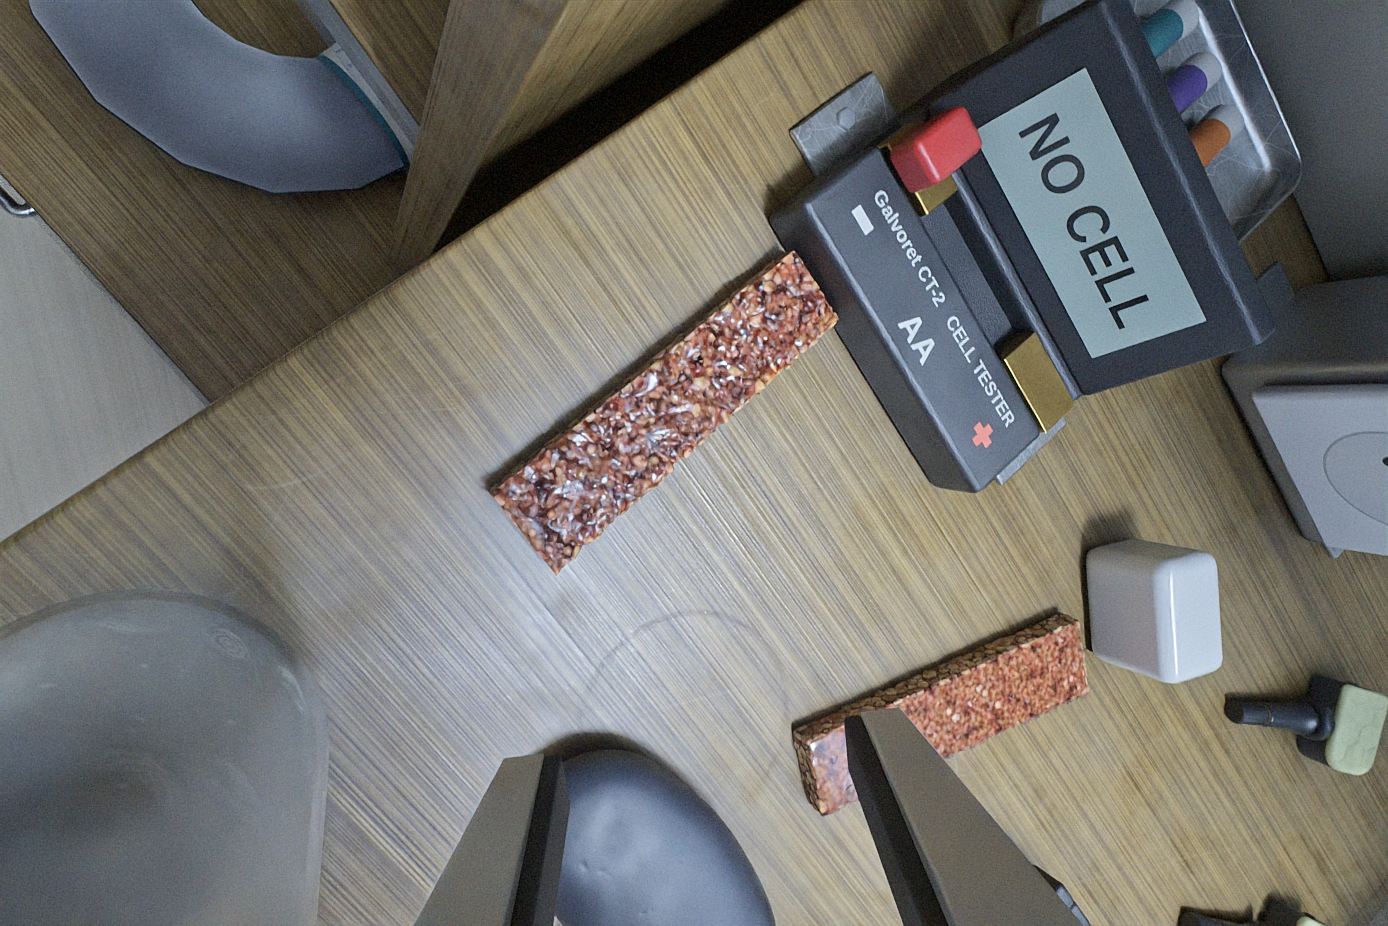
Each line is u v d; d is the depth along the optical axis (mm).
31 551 221
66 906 228
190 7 547
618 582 278
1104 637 344
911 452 318
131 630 229
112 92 531
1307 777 408
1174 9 331
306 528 243
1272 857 402
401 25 358
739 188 287
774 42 289
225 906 241
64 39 523
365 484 248
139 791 232
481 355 259
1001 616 337
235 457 236
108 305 985
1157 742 372
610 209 271
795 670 304
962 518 328
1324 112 354
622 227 273
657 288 278
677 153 278
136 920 233
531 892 76
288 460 241
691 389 273
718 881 270
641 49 310
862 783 88
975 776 337
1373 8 321
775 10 522
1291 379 347
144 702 231
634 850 258
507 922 72
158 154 598
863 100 299
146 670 231
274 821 244
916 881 72
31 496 968
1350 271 386
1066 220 280
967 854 72
